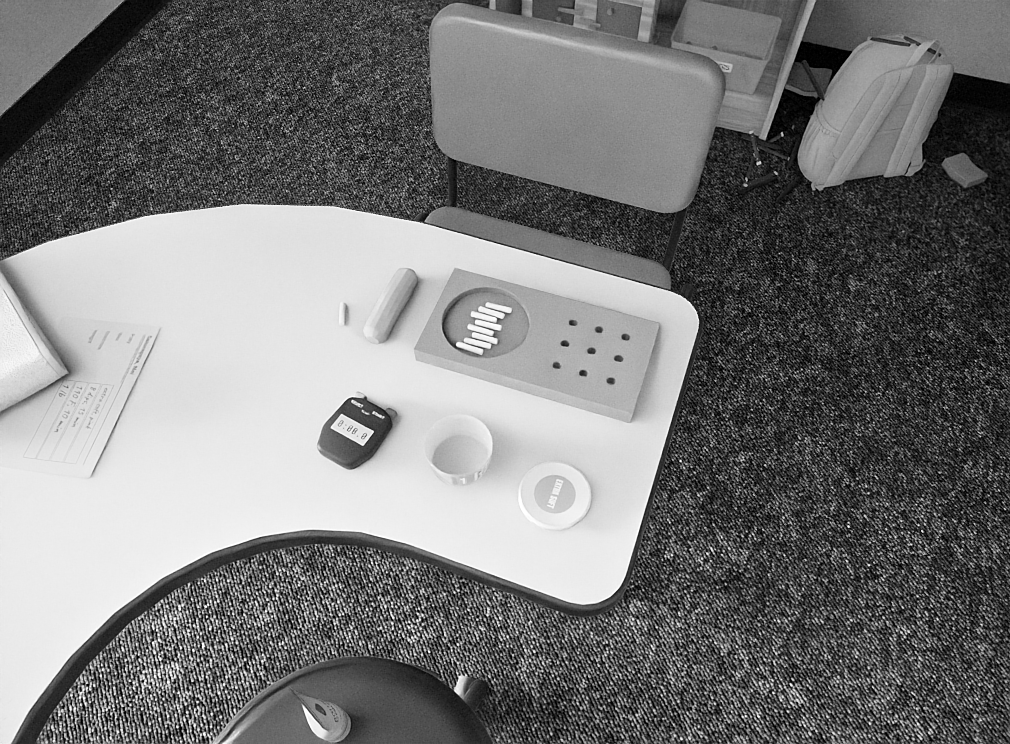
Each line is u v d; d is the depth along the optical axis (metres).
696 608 1.474
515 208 2.033
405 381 0.889
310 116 2.231
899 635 1.445
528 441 0.847
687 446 1.658
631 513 0.802
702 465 1.634
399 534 0.791
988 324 1.825
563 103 1.172
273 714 0.904
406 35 2.432
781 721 1.367
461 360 0.876
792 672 1.411
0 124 2.095
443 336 0.894
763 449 1.653
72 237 1.010
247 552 0.795
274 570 1.518
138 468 0.832
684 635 1.447
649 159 1.192
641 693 1.393
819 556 1.527
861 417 1.693
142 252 0.995
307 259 0.988
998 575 1.505
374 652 1.434
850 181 2.079
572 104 1.168
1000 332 1.812
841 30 2.181
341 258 0.988
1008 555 1.526
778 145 2.155
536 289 0.930
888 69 1.779
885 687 1.396
